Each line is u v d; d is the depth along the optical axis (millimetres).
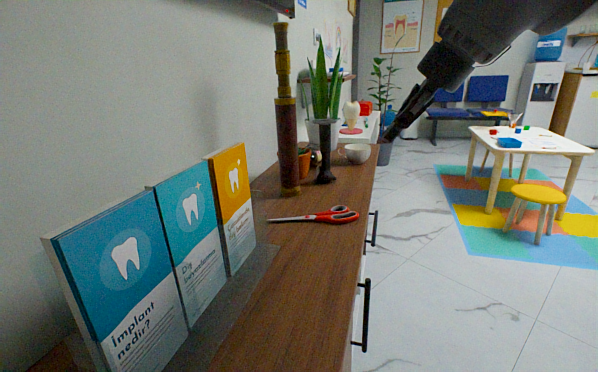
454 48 431
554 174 2813
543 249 1710
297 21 1300
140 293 305
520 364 1079
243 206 516
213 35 705
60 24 382
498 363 1085
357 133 1950
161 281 333
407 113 471
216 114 740
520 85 3908
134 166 509
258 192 841
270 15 1017
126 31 476
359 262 528
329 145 844
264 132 1034
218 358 360
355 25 4212
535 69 3515
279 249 572
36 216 370
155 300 326
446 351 1138
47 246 230
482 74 3979
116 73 464
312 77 1114
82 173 422
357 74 4414
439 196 2451
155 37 535
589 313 1280
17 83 342
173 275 352
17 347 360
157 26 537
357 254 548
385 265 1638
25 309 365
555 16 370
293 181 789
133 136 503
